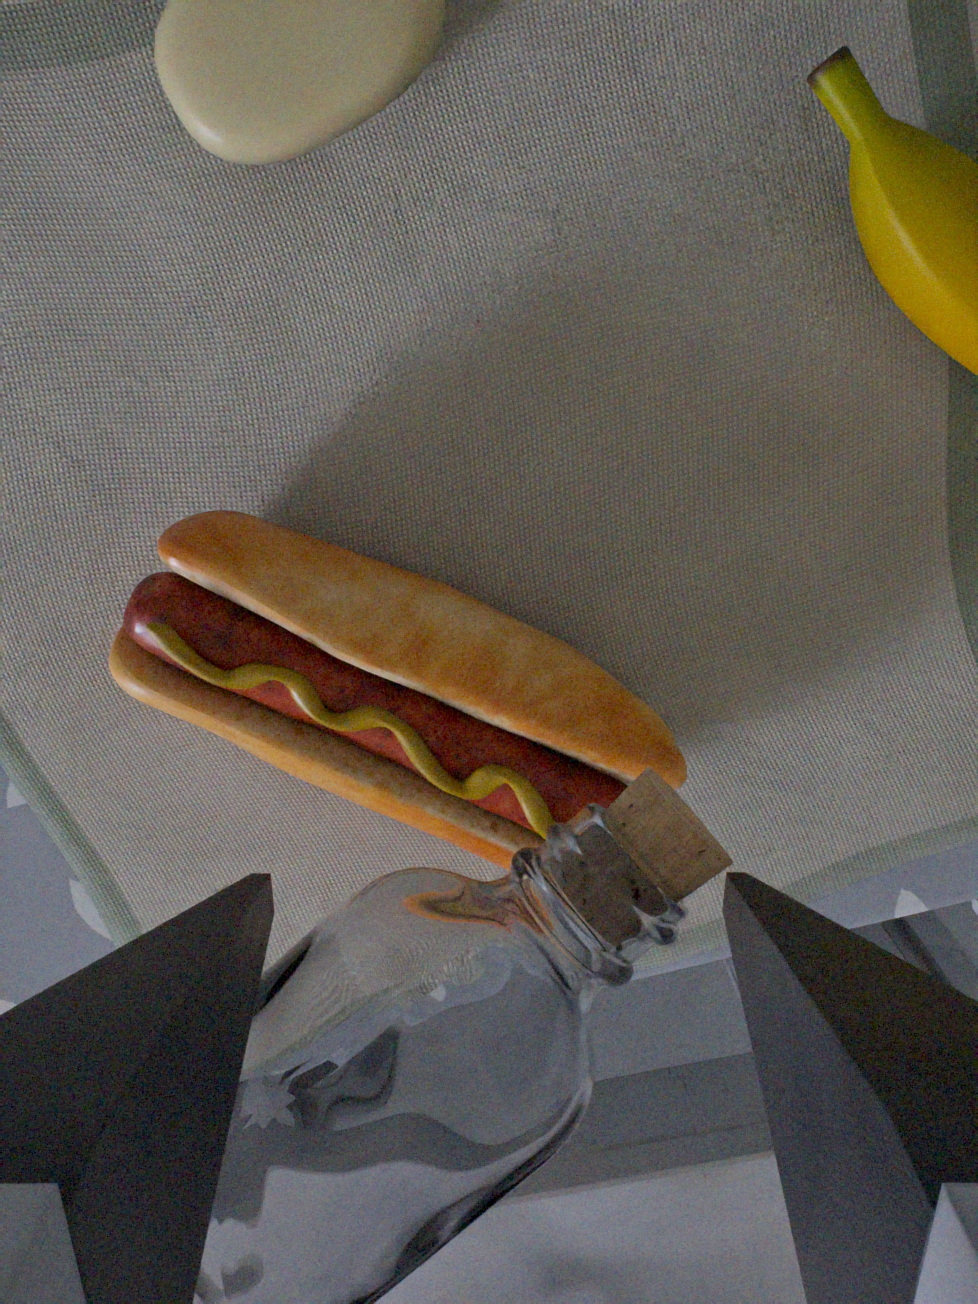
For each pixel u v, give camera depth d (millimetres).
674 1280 367
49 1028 88
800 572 291
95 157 252
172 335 267
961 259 235
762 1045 111
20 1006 93
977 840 320
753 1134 359
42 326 266
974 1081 79
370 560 265
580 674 263
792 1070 100
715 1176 352
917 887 326
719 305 267
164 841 314
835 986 96
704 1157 354
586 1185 354
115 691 298
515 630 264
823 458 281
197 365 270
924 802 314
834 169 257
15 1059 83
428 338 269
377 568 262
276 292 264
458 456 279
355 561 261
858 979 97
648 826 117
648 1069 1431
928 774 311
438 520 284
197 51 228
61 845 314
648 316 268
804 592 293
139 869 317
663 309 267
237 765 306
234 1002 111
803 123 254
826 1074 89
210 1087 102
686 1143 361
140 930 324
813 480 283
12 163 253
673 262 264
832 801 314
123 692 298
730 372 273
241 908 117
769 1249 363
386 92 235
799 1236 98
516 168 256
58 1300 67
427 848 317
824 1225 90
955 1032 87
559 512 284
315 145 242
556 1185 356
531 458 279
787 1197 102
